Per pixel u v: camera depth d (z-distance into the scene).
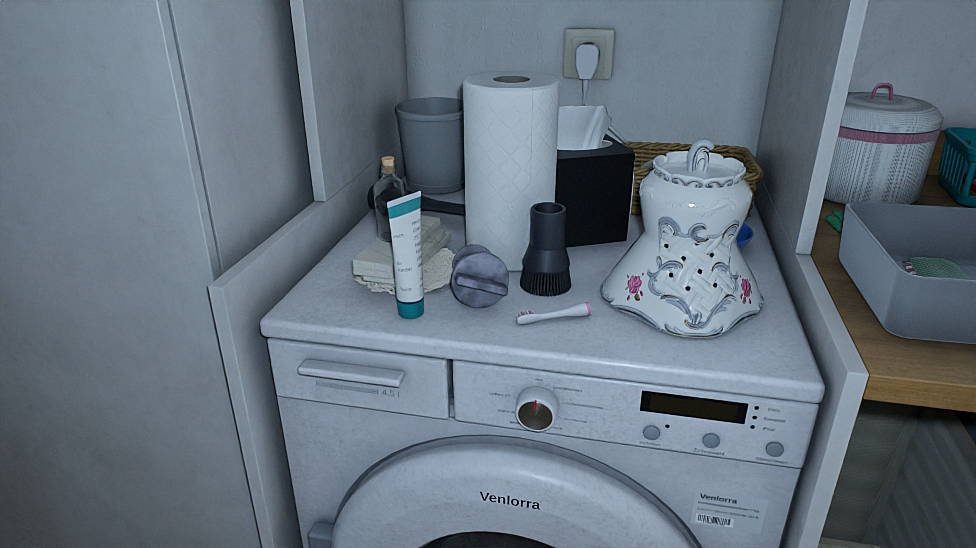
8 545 1.102
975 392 0.591
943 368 0.613
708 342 0.716
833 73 0.741
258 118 0.828
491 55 1.182
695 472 0.737
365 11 1.017
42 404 0.931
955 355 0.631
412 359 0.743
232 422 0.866
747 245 0.937
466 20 1.165
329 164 0.944
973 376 0.601
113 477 0.967
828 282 0.763
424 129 1.067
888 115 0.910
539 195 0.830
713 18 1.081
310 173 0.977
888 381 0.604
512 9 1.141
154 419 0.895
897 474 1.195
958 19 1.011
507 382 0.729
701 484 0.742
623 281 0.770
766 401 0.672
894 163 0.927
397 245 0.721
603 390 0.707
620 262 0.792
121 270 0.795
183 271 0.776
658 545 0.739
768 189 1.024
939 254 0.797
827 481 0.663
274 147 0.872
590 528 0.740
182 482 0.939
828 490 0.667
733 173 0.730
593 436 0.736
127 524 1.008
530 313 0.752
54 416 0.936
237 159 0.792
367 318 0.764
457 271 0.763
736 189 0.702
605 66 1.140
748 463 0.717
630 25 1.112
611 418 0.720
